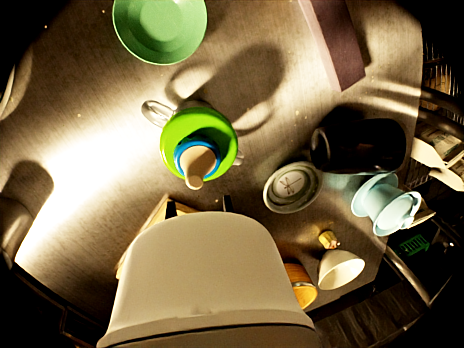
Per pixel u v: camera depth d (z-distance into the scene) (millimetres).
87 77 201
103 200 281
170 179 287
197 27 189
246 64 230
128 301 67
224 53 219
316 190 330
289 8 206
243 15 203
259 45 221
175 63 214
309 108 274
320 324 1467
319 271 439
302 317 58
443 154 469
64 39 177
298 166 307
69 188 261
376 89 279
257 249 85
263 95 252
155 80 219
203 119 176
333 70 233
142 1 173
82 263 336
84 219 291
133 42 183
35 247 298
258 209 353
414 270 2063
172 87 226
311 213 388
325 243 414
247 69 233
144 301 64
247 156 293
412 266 2105
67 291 369
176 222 92
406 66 268
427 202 1996
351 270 469
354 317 1426
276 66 237
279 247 423
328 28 205
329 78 252
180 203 308
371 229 470
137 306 64
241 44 217
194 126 177
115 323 62
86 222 294
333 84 253
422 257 1920
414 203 338
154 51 194
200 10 179
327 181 353
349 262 473
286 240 415
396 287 1480
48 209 269
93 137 235
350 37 214
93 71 200
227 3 194
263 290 69
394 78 275
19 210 246
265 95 253
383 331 1261
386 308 1392
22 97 192
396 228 360
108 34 186
